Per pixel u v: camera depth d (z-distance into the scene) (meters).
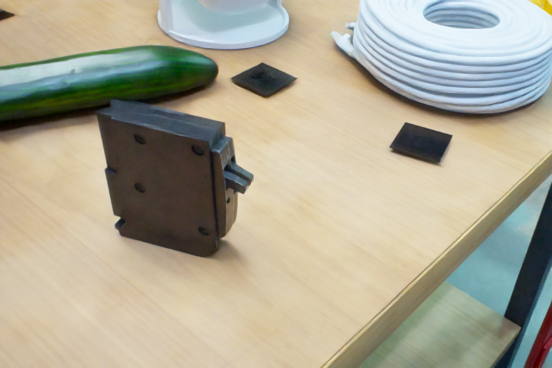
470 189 0.422
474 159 0.450
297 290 0.336
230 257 0.349
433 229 0.386
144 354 0.294
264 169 0.414
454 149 0.457
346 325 0.321
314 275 0.345
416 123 0.479
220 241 0.358
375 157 0.439
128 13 0.572
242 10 0.544
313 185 0.407
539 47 0.484
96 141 0.418
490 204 0.411
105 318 0.308
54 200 0.369
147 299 0.320
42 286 0.319
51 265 0.330
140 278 0.330
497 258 1.544
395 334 1.065
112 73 0.427
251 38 0.551
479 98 0.479
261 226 0.371
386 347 1.042
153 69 0.440
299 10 0.618
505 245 1.584
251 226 0.370
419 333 1.072
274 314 0.321
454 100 0.477
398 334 1.066
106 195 0.378
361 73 0.532
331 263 0.354
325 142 0.446
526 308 1.083
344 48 0.548
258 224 0.372
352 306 0.331
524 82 0.487
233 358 0.298
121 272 0.332
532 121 0.500
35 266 0.329
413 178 0.424
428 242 0.376
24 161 0.394
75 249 0.341
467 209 0.405
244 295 0.329
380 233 0.378
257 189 0.397
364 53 0.504
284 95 0.490
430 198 0.409
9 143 0.406
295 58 0.540
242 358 0.299
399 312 0.351
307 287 0.338
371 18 0.496
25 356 0.287
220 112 0.462
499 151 0.461
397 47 0.472
